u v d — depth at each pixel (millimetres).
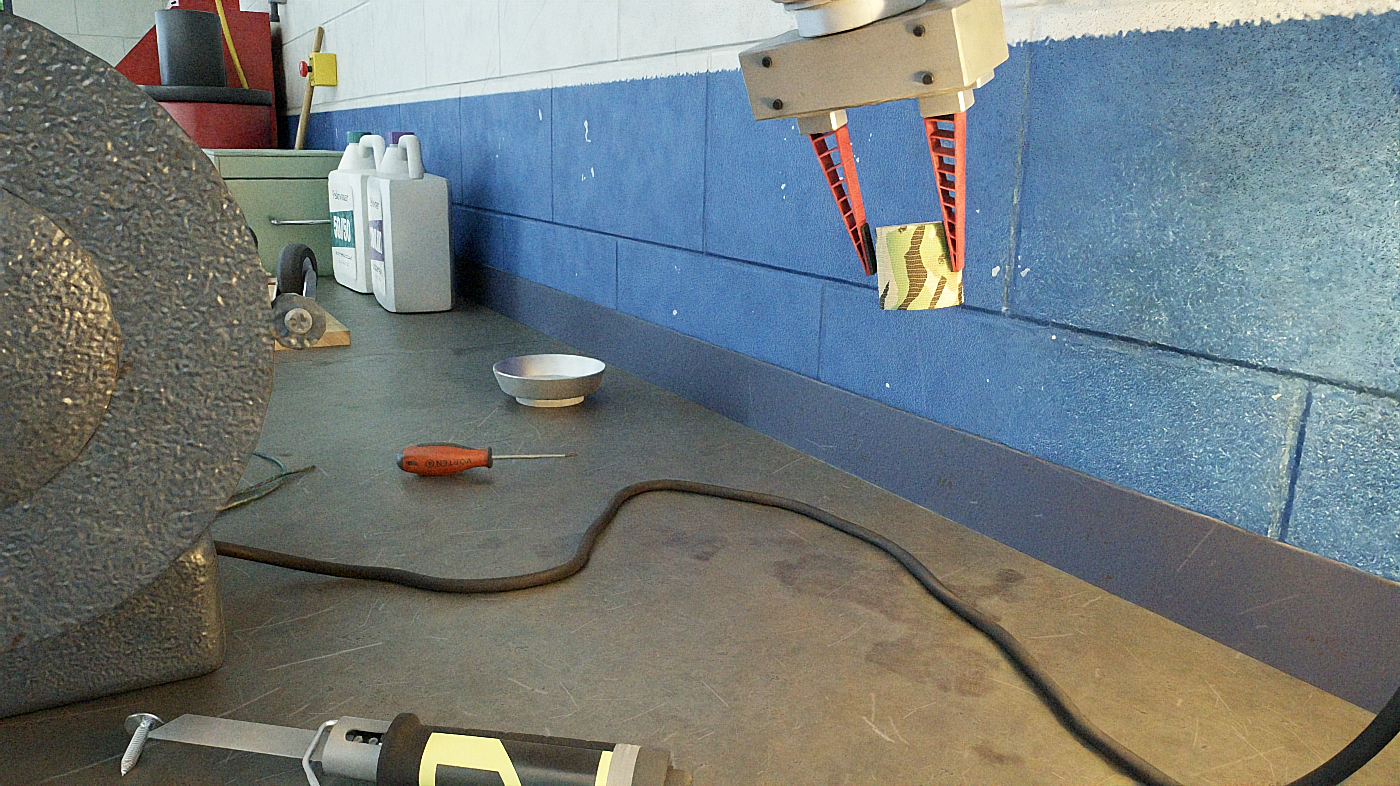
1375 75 456
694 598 589
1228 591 540
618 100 1137
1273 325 511
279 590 584
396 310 1514
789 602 587
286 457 827
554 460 839
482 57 1522
